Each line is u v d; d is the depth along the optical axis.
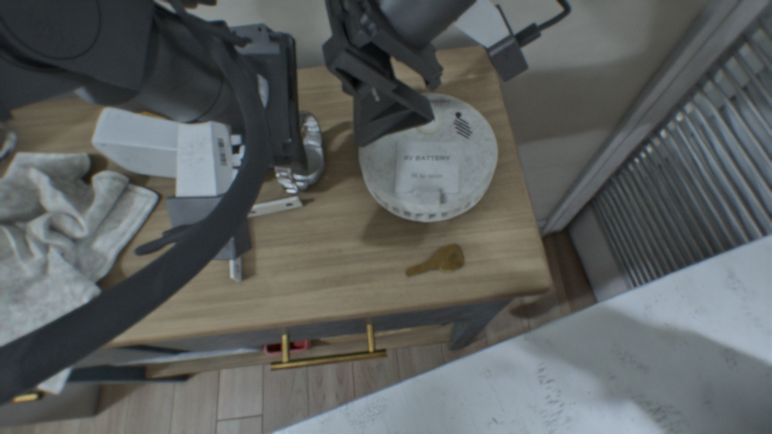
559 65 0.552
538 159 0.794
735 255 0.339
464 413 0.305
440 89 0.453
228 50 0.211
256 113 0.093
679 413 0.297
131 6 0.150
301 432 0.307
